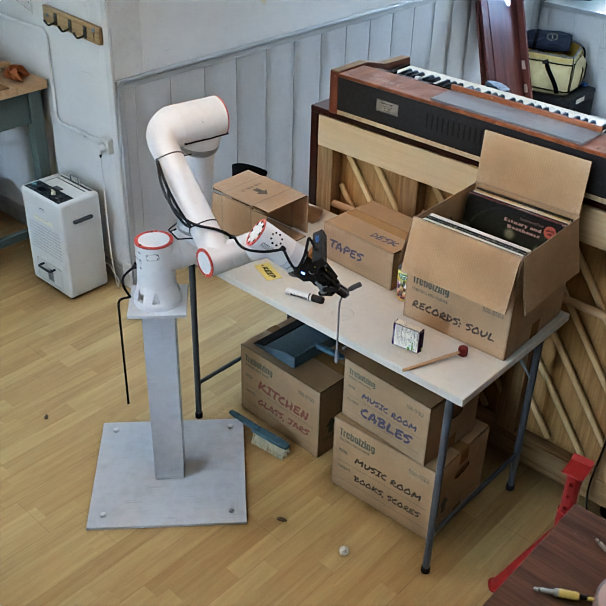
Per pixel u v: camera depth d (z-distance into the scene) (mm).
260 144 4409
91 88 3743
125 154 3773
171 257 2592
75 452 3156
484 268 2327
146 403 3399
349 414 2877
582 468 2404
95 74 3682
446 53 5349
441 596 2645
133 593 2635
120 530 2846
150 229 4069
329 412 3084
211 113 2390
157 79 3759
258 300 4047
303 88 4490
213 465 3094
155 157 2329
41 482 3025
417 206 2970
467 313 2446
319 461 3138
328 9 4424
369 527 2875
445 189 2846
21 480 3032
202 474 3054
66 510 2916
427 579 2698
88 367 3589
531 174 2521
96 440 3213
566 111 2815
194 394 3451
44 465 3097
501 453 3190
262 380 3225
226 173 4305
